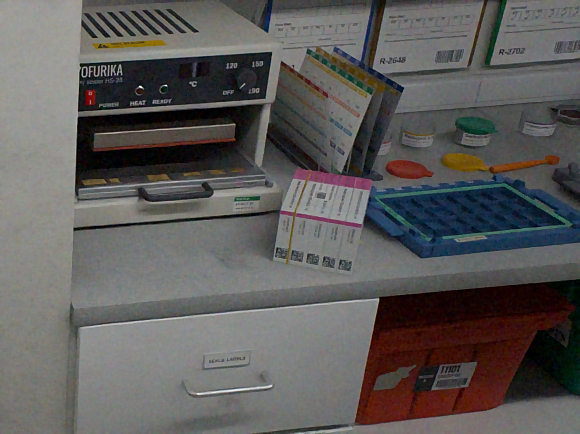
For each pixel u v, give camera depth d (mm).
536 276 1489
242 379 1473
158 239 1537
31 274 1328
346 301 1444
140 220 1565
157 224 1584
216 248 1512
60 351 1399
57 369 1412
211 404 1483
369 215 1577
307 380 1499
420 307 1695
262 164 1807
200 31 1612
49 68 1194
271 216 1615
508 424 1811
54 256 1322
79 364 1398
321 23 1945
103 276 1430
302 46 1959
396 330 1631
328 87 1801
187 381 1446
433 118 2021
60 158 1254
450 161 1804
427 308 1692
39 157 1247
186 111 1654
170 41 1561
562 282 1818
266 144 1894
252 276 1437
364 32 1973
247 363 1457
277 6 1909
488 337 1729
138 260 1475
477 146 1889
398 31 1988
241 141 1712
